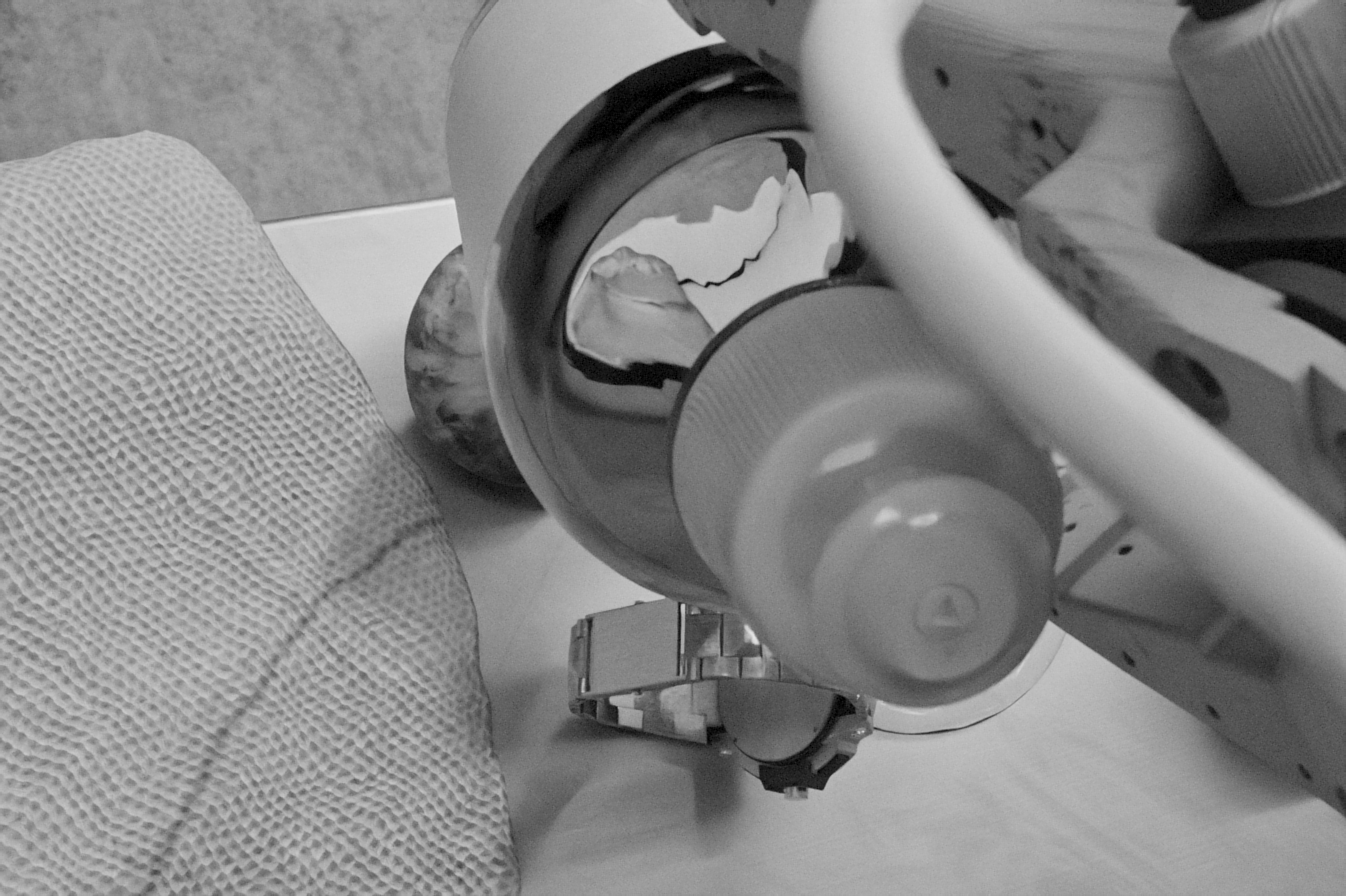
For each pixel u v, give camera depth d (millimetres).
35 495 305
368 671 321
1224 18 113
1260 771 376
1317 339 104
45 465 306
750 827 338
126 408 314
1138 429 60
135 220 325
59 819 290
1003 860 352
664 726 337
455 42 1428
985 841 352
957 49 135
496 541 340
